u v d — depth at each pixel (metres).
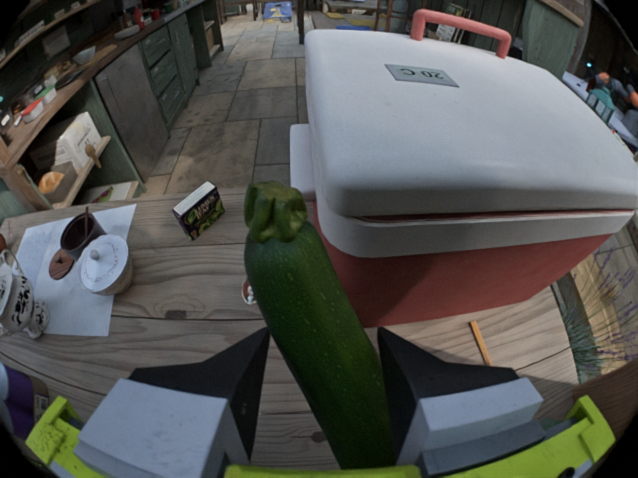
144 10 1.561
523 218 0.174
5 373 0.189
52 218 0.514
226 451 0.057
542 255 0.239
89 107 1.062
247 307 0.411
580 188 0.146
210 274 0.443
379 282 0.244
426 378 0.074
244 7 5.190
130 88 1.326
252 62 2.930
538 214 0.176
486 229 0.179
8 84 0.698
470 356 0.361
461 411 0.056
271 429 0.308
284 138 1.945
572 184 0.144
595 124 0.209
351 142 0.143
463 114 0.170
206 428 0.054
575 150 0.160
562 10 0.250
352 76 0.197
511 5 0.442
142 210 0.525
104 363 0.337
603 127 0.212
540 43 0.336
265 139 1.940
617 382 0.192
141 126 1.516
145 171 1.607
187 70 2.168
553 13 0.271
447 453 0.053
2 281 0.263
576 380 0.306
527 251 0.225
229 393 0.069
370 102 0.171
